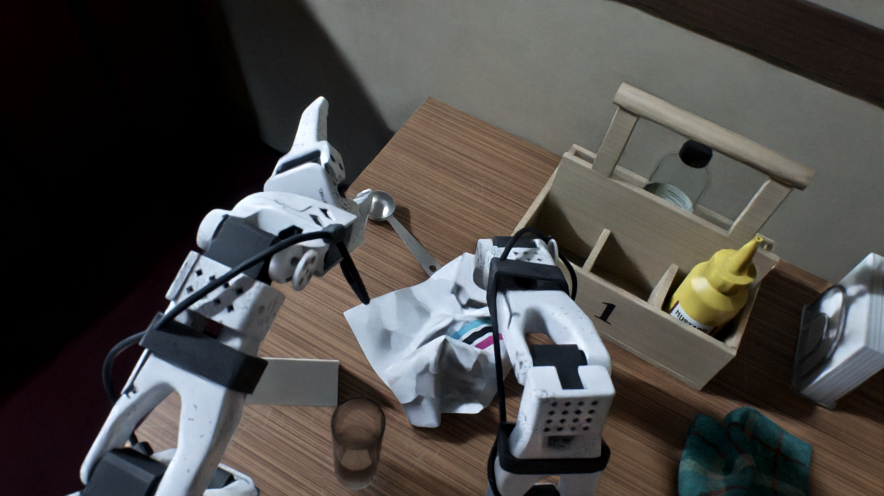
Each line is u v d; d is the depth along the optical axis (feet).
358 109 3.503
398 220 2.703
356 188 2.775
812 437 2.358
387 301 2.450
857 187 2.455
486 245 1.762
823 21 2.101
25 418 2.954
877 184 2.410
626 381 2.399
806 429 2.373
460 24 2.812
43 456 2.870
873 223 2.523
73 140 3.106
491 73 2.911
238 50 3.649
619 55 2.553
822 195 2.545
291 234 1.313
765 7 2.155
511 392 2.321
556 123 2.928
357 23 3.090
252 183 3.875
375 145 3.640
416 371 2.126
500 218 2.773
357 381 2.277
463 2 2.730
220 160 3.947
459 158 2.945
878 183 2.406
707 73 2.431
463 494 2.099
